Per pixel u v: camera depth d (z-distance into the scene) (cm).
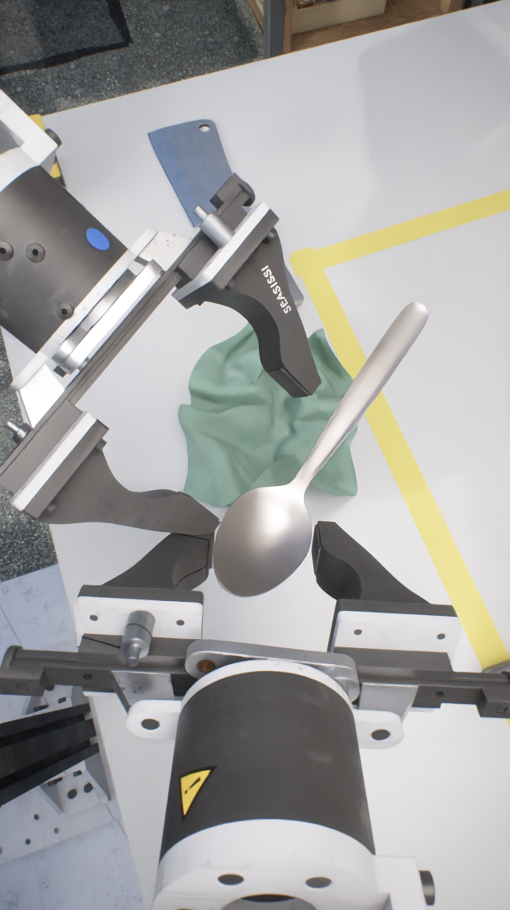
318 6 140.0
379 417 53.6
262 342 27.3
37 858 69.2
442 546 49.5
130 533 49.7
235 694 16.2
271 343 26.5
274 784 13.8
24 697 74.5
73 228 20.4
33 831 69.3
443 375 55.2
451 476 51.7
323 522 26.5
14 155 19.8
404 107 67.3
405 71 69.4
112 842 69.8
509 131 66.1
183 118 66.5
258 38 187.1
